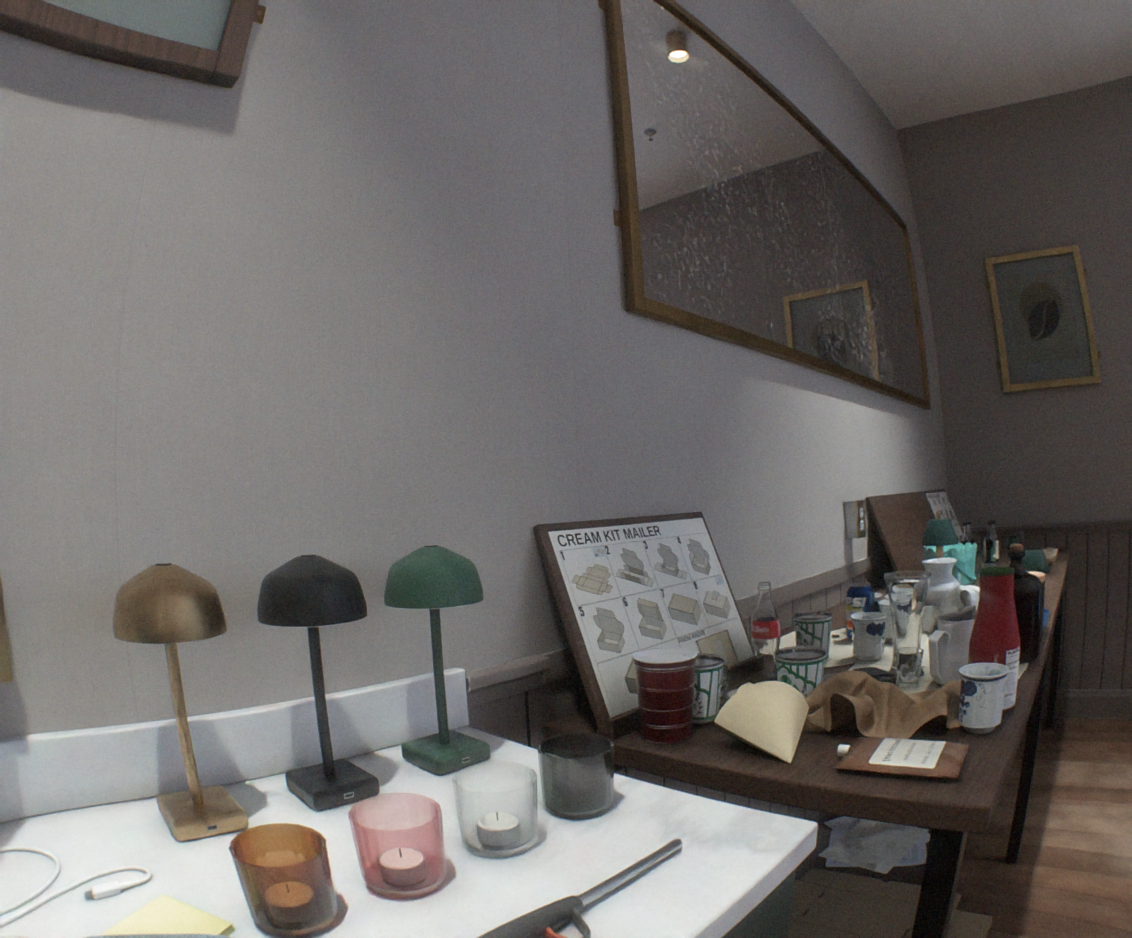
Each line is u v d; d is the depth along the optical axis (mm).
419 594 679
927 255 3069
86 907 329
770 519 1548
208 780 585
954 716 804
